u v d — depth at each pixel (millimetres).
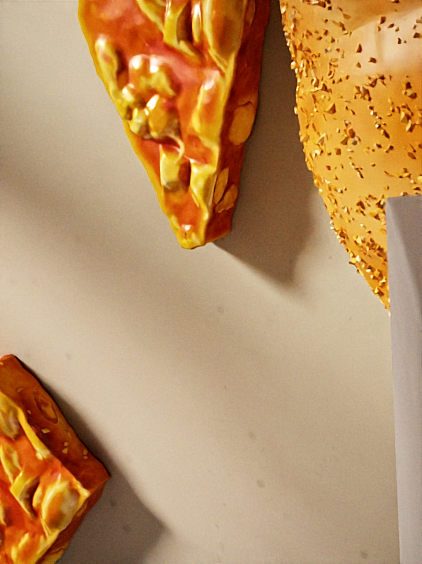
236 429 223
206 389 223
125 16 202
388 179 141
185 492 232
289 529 223
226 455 225
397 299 120
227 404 222
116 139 218
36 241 233
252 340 216
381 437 209
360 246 151
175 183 204
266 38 200
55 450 236
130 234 222
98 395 236
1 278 239
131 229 222
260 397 218
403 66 136
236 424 222
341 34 144
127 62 204
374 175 142
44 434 235
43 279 235
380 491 212
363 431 210
